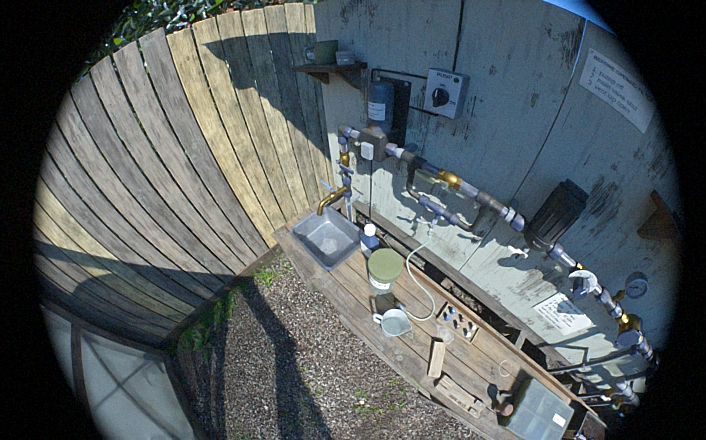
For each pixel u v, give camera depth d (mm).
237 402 1009
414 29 312
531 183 364
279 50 737
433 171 491
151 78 389
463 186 450
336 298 769
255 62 705
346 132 628
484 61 271
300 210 1665
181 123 633
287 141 1181
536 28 141
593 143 192
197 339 1203
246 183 1140
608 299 226
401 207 815
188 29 354
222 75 636
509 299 620
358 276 824
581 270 271
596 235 266
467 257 689
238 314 1443
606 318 281
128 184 547
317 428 944
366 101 585
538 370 497
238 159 1018
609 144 161
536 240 336
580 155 230
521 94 263
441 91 345
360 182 921
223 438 794
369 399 1076
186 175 803
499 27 192
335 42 424
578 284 269
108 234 528
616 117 120
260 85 816
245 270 1546
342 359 1256
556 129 247
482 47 250
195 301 1257
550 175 313
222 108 751
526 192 387
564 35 109
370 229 730
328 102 713
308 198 1651
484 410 465
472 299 1469
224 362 1184
